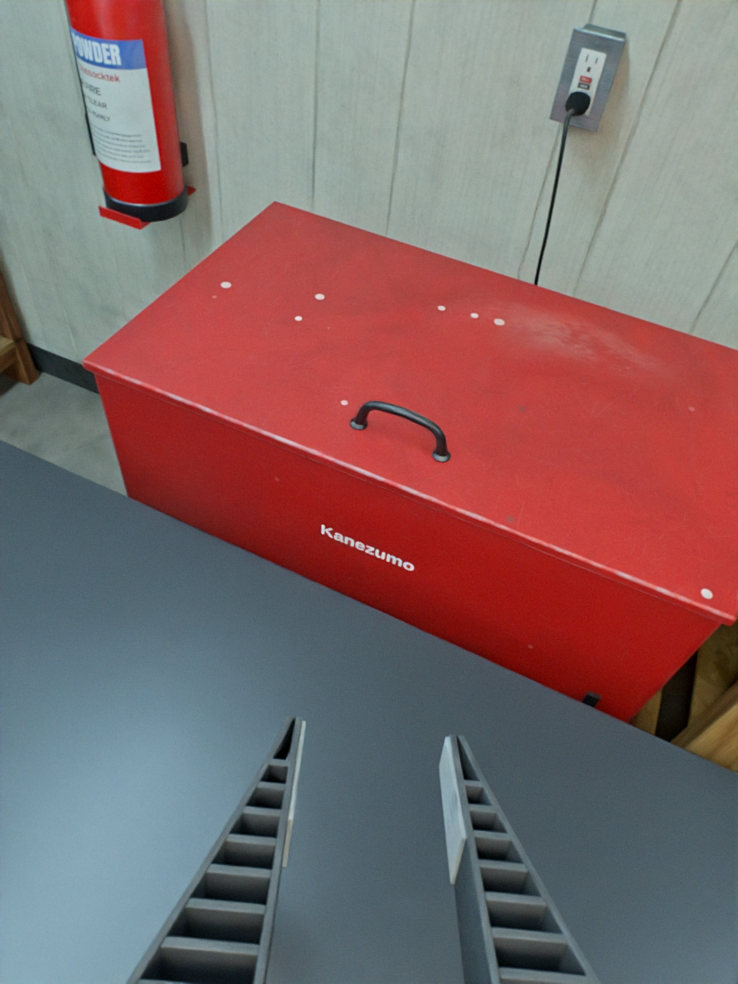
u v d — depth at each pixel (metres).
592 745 0.703
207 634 0.740
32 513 0.818
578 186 1.088
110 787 0.633
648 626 0.727
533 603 0.780
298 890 0.594
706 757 0.995
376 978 0.560
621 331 0.953
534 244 1.180
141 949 0.557
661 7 0.898
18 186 1.581
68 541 0.798
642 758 0.699
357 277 0.975
